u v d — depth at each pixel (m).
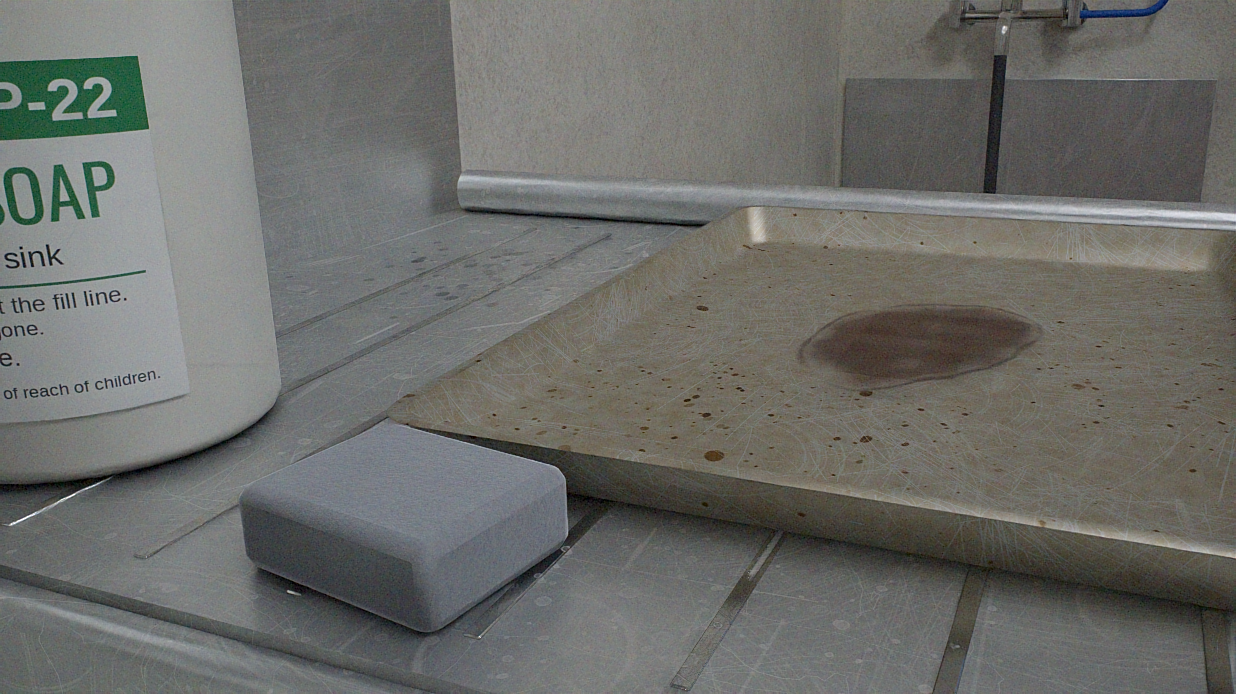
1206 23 2.030
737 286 0.687
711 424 0.471
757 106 1.843
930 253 0.754
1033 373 0.522
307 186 0.791
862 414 0.478
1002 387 0.505
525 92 1.131
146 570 0.367
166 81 0.414
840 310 0.630
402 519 0.330
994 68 1.963
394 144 0.879
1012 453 0.435
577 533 0.380
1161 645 0.311
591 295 0.582
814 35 2.121
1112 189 2.158
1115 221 0.737
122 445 0.430
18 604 0.350
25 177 0.392
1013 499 0.396
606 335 0.587
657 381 0.524
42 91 0.386
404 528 0.325
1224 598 0.322
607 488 0.400
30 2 0.378
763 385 0.515
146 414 0.433
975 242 0.745
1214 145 2.080
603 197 0.887
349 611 0.339
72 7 0.386
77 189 0.399
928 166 2.288
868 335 0.575
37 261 0.400
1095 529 0.322
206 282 0.442
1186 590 0.325
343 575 0.335
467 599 0.331
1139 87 2.089
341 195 0.826
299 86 0.773
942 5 2.204
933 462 0.428
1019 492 0.401
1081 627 0.320
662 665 0.307
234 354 0.460
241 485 0.428
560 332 0.546
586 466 0.397
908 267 0.721
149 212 0.416
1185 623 0.321
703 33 1.578
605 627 0.326
